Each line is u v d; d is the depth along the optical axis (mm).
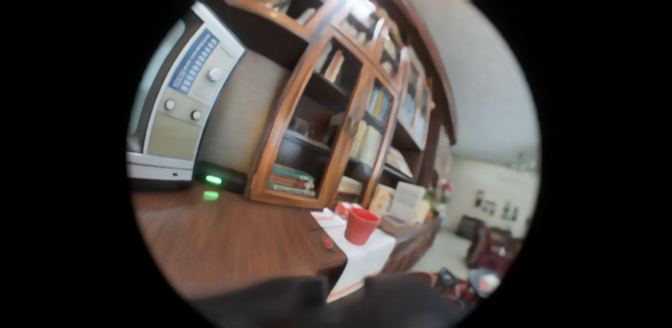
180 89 139
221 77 224
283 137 411
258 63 505
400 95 768
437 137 1549
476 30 497
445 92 1283
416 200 723
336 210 548
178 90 135
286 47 430
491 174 2755
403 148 1284
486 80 988
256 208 344
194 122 201
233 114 494
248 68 485
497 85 883
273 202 417
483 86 1118
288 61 526
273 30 338
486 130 1888
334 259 250
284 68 585
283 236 271
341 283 266
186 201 189
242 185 383
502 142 1743
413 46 948
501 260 600
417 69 924
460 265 1232
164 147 137
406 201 782
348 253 282
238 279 112
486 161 3020
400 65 755
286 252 221
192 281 59
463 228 3078
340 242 326
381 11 608
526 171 1435
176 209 145
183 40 88
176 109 147
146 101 72
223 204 275
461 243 2325
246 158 559
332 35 436
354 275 295
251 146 566
